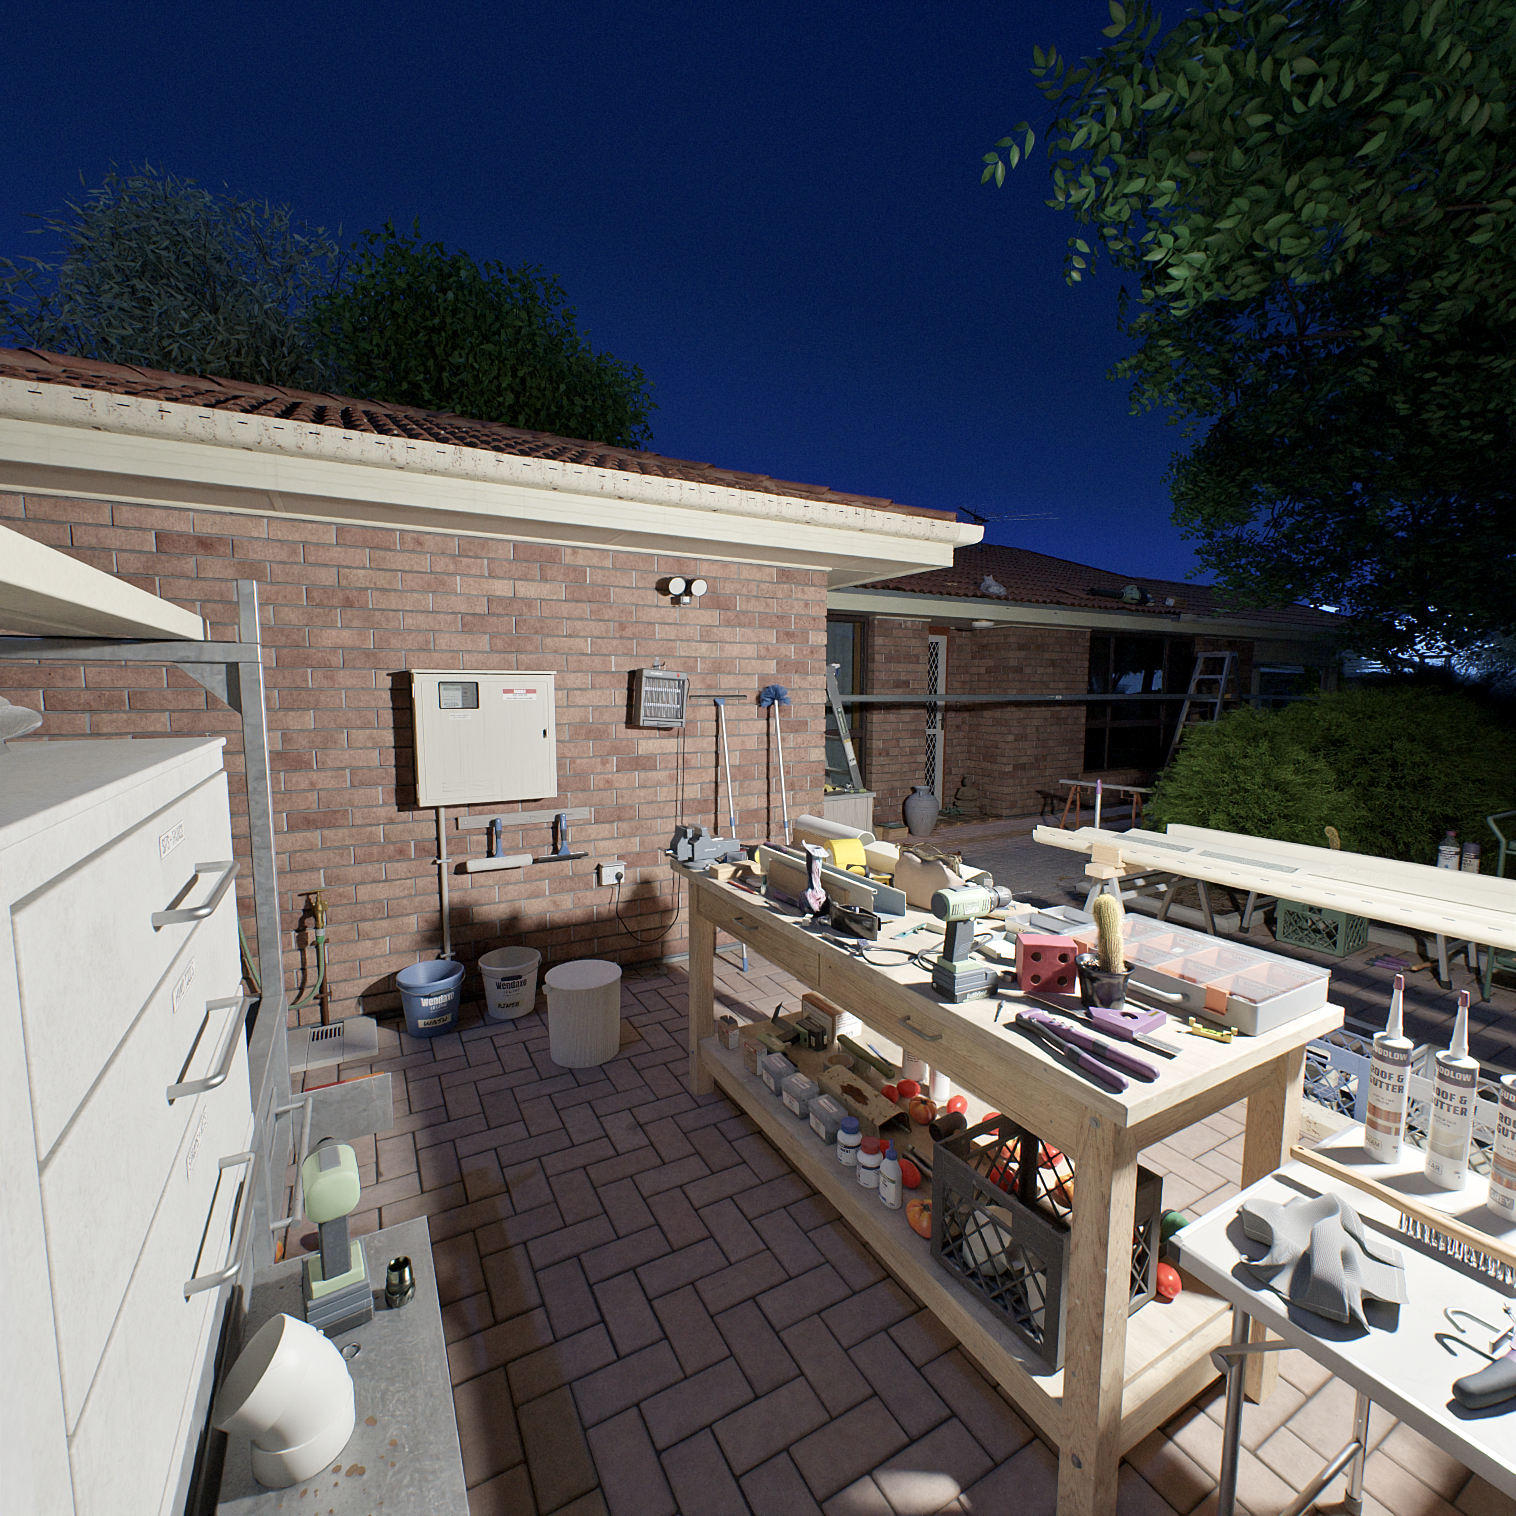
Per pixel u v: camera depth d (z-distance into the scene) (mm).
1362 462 5902
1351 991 3613
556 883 3624
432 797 3170
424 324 12693
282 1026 1581
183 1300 657
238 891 2976
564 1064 2875
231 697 1497
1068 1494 1285
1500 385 5029
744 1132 2457
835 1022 2616
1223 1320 1503
